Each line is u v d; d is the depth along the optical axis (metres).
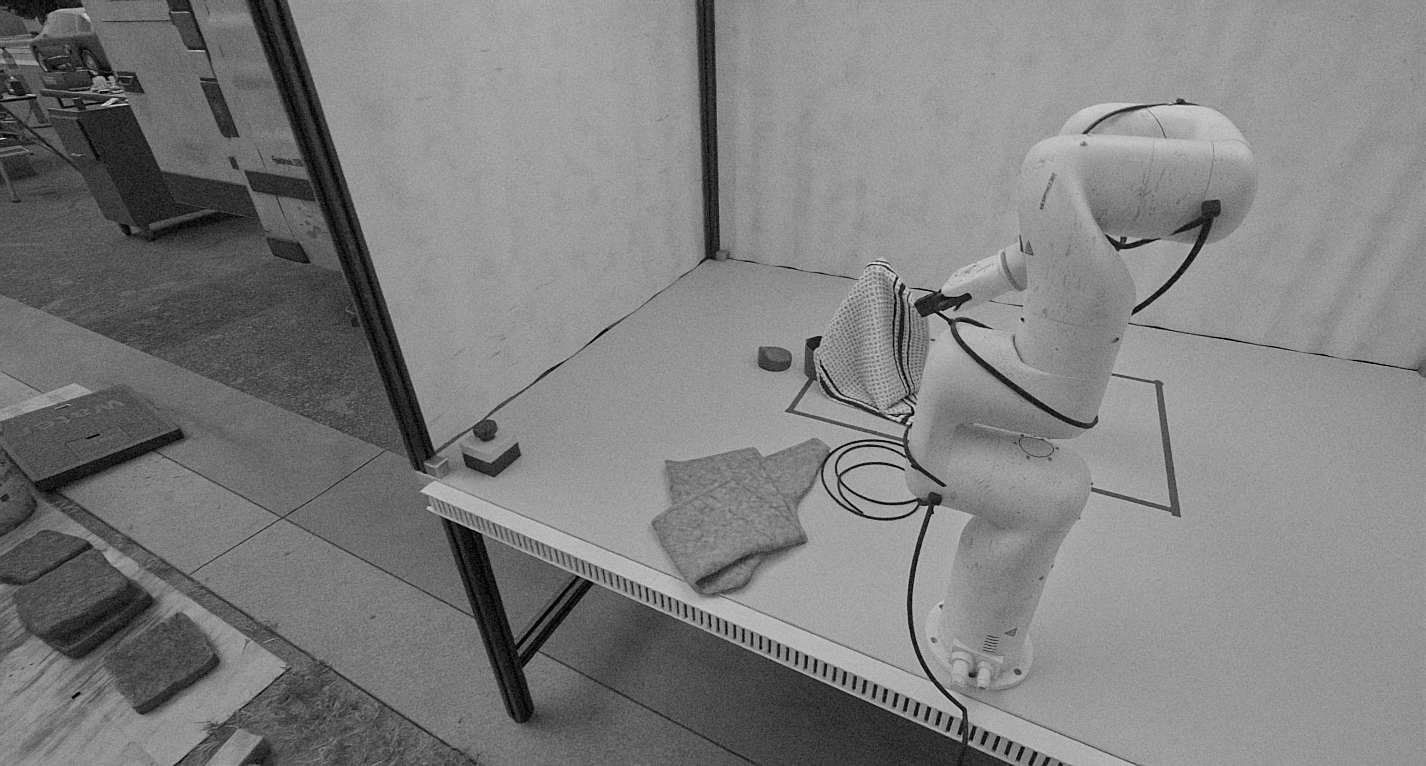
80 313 3.628
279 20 0.756
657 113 1.537
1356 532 0.934
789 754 1.448
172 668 1.620
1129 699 0.729
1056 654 0.780
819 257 1.802
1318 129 1.201
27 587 1.770
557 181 1.281
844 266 1.781
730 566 0.885
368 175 0.932
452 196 1.072
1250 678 0.747
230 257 4.350
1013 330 1.494
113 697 1.606
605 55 1.325
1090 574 0.882
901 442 1.145
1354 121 1.172
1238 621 0.812
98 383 2.959
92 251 4.536
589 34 1.275
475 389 1.211
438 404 1.146
